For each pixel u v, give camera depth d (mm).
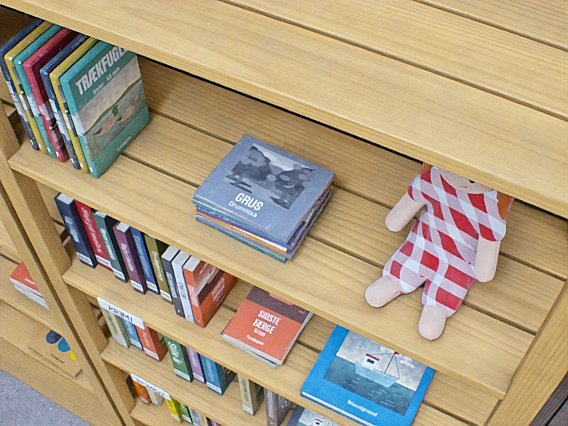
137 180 1028
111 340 1588
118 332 1522
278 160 967
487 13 709
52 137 1006
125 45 703
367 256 943
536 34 689
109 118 995
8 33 1243
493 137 605
